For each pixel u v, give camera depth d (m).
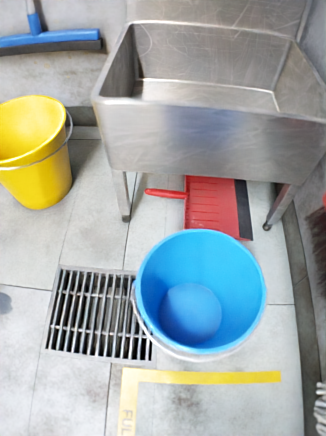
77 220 0.844
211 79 0.829
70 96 0.952
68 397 0.581
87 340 0.777
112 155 0.591
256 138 0.525
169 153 0.578
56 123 0.808
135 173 0.952
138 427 0.556
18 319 0.672
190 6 0.650
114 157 0.596
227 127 0.506
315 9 0.606
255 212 0.890
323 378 0.529
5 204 0.863
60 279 0.754
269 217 0.799
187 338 0.672
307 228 0.699
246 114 0.475
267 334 0.686
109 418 0.563
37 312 0.687
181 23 0.688
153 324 0.497
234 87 0.842
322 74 0.611
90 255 0.785
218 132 0.519
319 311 0.596
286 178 0.625
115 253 0.792
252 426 0.563
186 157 0.587
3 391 0.569
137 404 0.585
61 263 0.766
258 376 0.628
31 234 0.809
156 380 0.618
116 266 0.771
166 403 0.590
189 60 0.779
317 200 0.652
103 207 0.873
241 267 0.588
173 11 0.665
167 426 0.561
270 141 0.528
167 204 0.890
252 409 0.585
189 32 0.704
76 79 0.891
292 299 0.739
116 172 0.651
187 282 0.750
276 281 0.767
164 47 0.747
